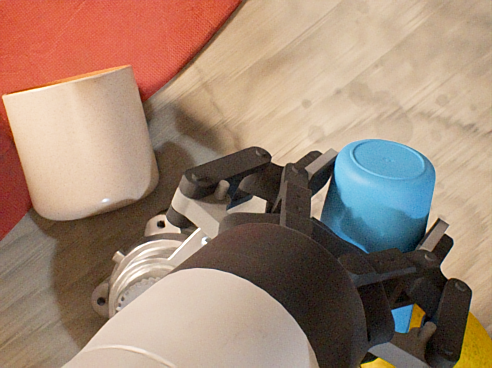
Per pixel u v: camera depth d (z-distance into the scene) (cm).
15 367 56.9
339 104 55.1
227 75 55.3
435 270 37.6
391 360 33.4
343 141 55.2
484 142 54.7
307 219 35.1
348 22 54.8
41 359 56.8
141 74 55.4
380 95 54.9
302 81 55.1
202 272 27.8
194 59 55.4
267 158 39.4
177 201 36.0
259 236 30.3
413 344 33.6
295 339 26.6
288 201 36.1
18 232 56.5
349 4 54.8
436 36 54.6
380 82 54.9
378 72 54.9
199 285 26.9
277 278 28.0
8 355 56.9
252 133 55.4
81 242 56.3
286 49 55.1
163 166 55.8
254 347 25.1
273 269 28.4
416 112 54.9
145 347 24.0
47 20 55.6
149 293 27.3
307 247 30.2
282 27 55.0
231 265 28.2
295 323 27.0
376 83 54.9
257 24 55.1
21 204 56.1
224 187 36.1
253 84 55.3
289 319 26.9
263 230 30.7
